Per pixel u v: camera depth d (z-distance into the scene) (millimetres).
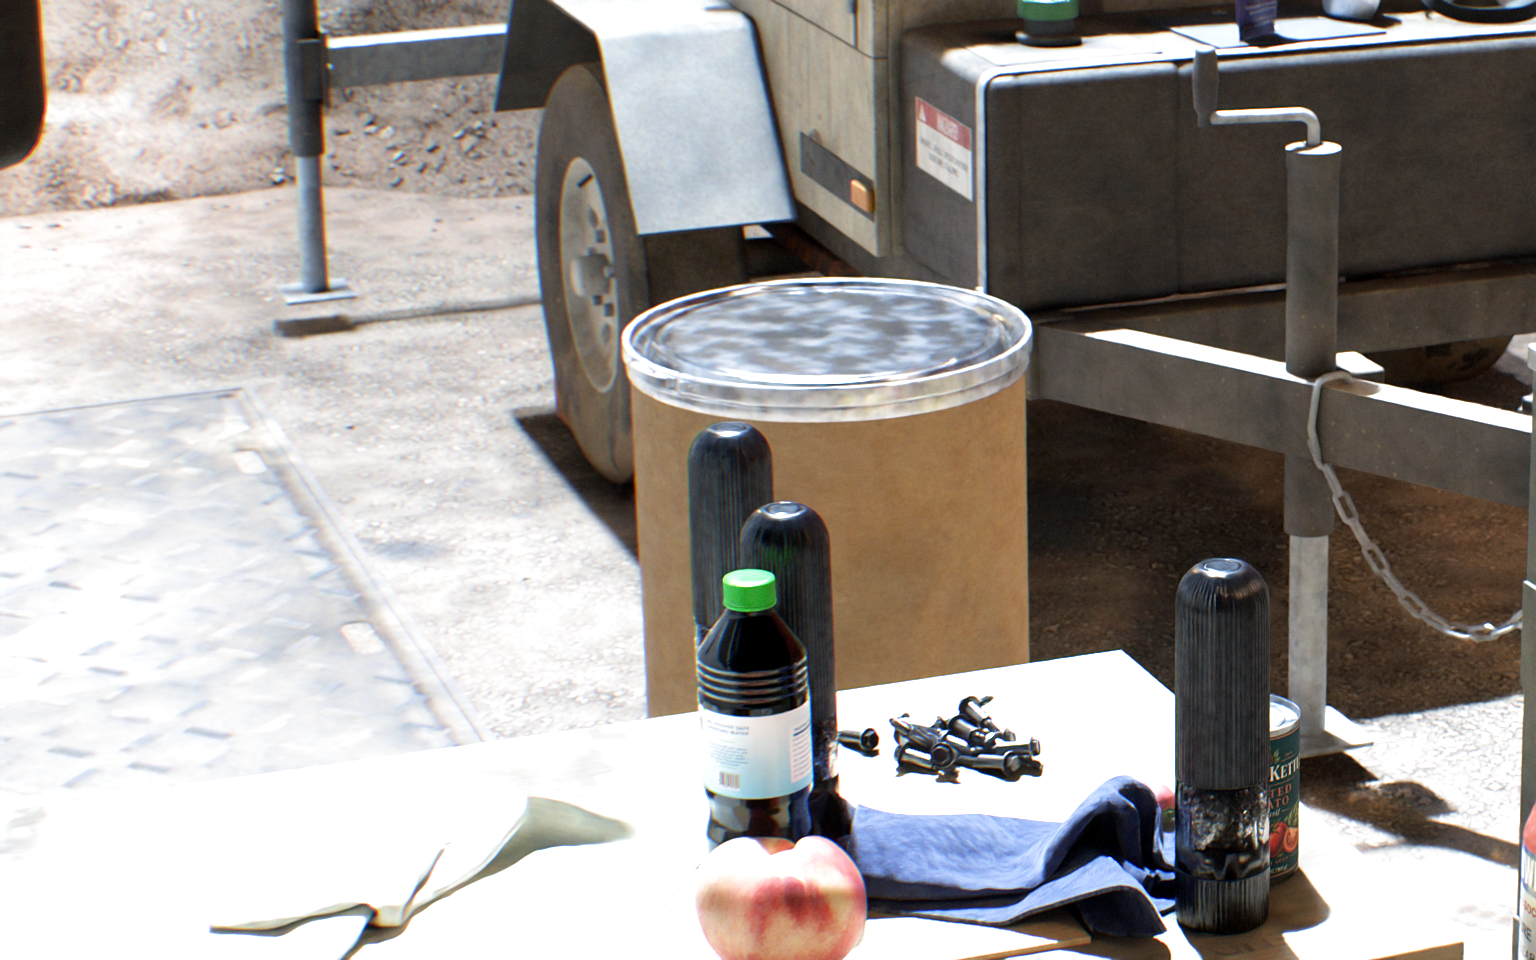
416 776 2363
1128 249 4552
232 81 7195
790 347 3840
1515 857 4249
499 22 7316
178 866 2216
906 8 4697
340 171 7186
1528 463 4143
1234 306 4619
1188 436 5735
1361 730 4608
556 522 5289
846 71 4798
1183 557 5205
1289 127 4601
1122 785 2220
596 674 4727
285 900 2161
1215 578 2112
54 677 4646
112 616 4866
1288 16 4770
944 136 4572
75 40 7082
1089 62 4486
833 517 3746
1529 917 3071
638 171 4993
